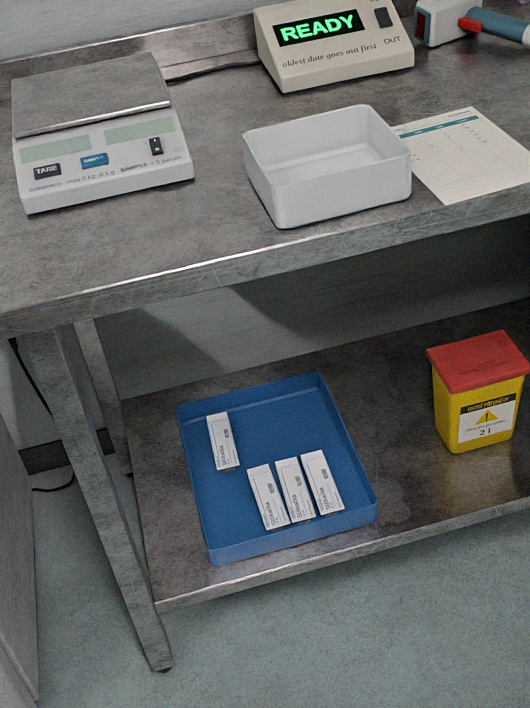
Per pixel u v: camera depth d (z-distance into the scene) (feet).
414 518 4.748
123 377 5.925
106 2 4.376
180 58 4.539
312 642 4.974
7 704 4.347
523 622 4.916
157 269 3.088
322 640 4.976
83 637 5.173
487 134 3.574
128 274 3.085
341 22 4.178
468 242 5.941
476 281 6.184
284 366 5.843
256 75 4.326
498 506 4.764
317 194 3.118
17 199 3.610
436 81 4.035
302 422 5.402
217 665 4.932
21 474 5.748
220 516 4.903
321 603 5.164
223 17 4.467
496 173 3.325
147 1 4.422
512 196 3.245
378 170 3.129
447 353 4.852
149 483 5.170
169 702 4.793
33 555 5.504
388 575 5.260
